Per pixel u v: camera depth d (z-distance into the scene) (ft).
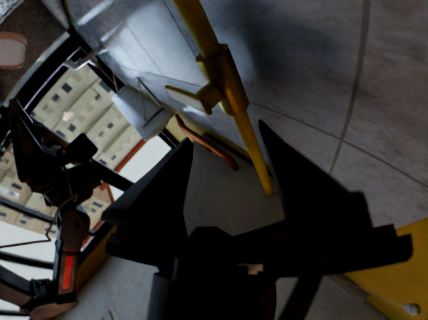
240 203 1.026
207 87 0.360
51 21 1.793
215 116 0.892
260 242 0.235
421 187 0.224
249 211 0.977
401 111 0.184
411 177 0.236
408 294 0.608
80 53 2.587
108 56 1.874
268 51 0.312
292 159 0.224
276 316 2.911
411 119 0.177
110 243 0.356
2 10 0.376
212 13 0.318
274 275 0.201
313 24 0.199
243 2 0.247
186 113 1.324
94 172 0.971
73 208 0.871
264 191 1.002
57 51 2.230
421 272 0.392
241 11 0.268
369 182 0.360
